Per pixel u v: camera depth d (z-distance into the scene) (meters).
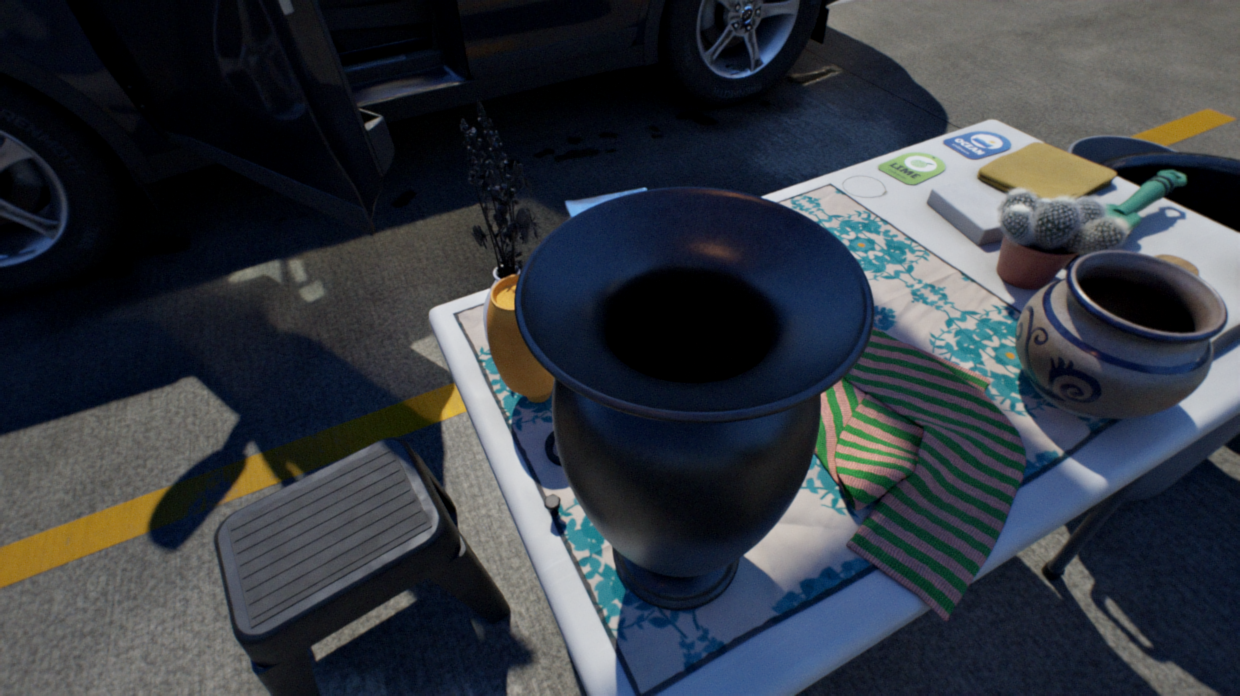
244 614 0.916
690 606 0.495
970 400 0.630
